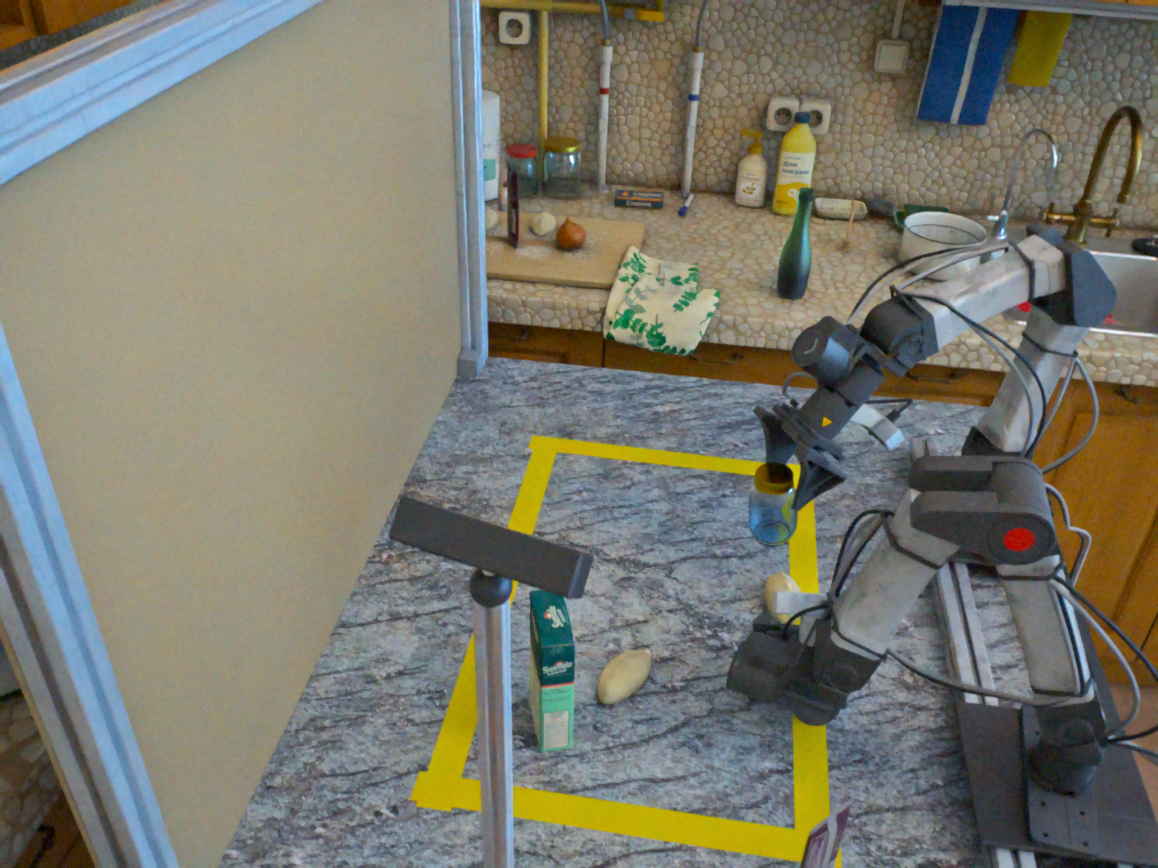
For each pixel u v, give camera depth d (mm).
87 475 759
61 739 739
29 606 662
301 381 1155
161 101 803
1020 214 2349
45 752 1052
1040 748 1107
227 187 929
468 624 1371
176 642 925
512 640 1349
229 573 1021
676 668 1316
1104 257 2200
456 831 1109
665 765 1190
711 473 1671
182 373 885
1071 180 2290
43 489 643
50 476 714
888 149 2313
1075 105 2200
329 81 1139
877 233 2254
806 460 1281
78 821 798
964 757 1156
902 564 994
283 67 1017
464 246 1800
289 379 1121
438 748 1200
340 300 1251
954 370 1946
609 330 1925
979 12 2066
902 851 1103
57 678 700
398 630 1357
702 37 2238
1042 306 1339
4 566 650
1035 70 2104
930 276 2052
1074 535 2113
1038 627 998
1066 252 1226
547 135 2412
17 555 637
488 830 772
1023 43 2083
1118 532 2093
